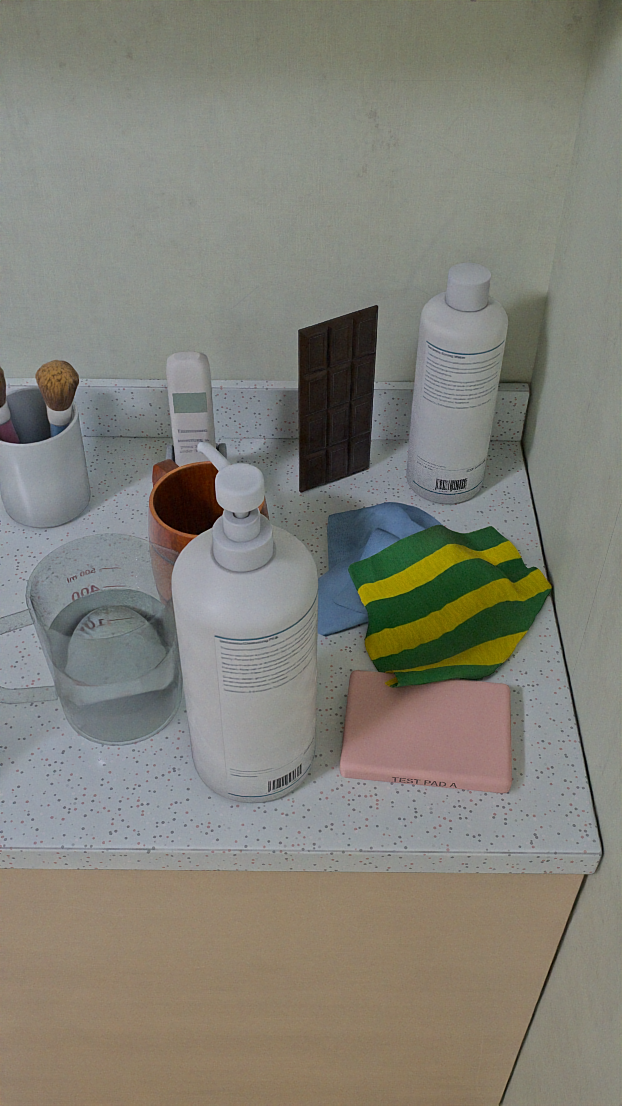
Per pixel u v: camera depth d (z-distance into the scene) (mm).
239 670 648
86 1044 1000
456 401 889
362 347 900
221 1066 1037
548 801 759
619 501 711
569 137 841
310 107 826
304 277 929
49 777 770
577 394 827
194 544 655
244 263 920
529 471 1007
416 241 904
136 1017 956
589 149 798
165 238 904
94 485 987
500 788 756
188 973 892
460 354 856
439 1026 966
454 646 849
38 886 790
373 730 781
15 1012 950
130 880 783
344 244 907
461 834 741
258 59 801
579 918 805
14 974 895
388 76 809
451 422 904
